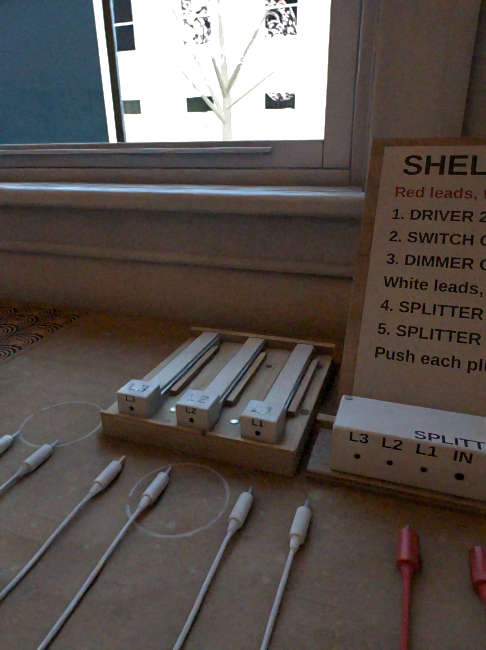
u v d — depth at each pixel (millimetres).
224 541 334
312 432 469
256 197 616
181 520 362
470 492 359
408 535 327
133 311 814
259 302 724
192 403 428
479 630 278
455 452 351
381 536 345
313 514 366
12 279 885
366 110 644
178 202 655
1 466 427
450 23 505
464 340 454
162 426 436
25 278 873
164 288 775
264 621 285
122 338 701
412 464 367
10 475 415
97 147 814
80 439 464
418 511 367
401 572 316
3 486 391
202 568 321
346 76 644
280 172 715
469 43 503
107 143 806
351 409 401
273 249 672
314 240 644
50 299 870
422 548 334
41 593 306
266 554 332
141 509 365
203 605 296
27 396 544
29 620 288
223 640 275
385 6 523
